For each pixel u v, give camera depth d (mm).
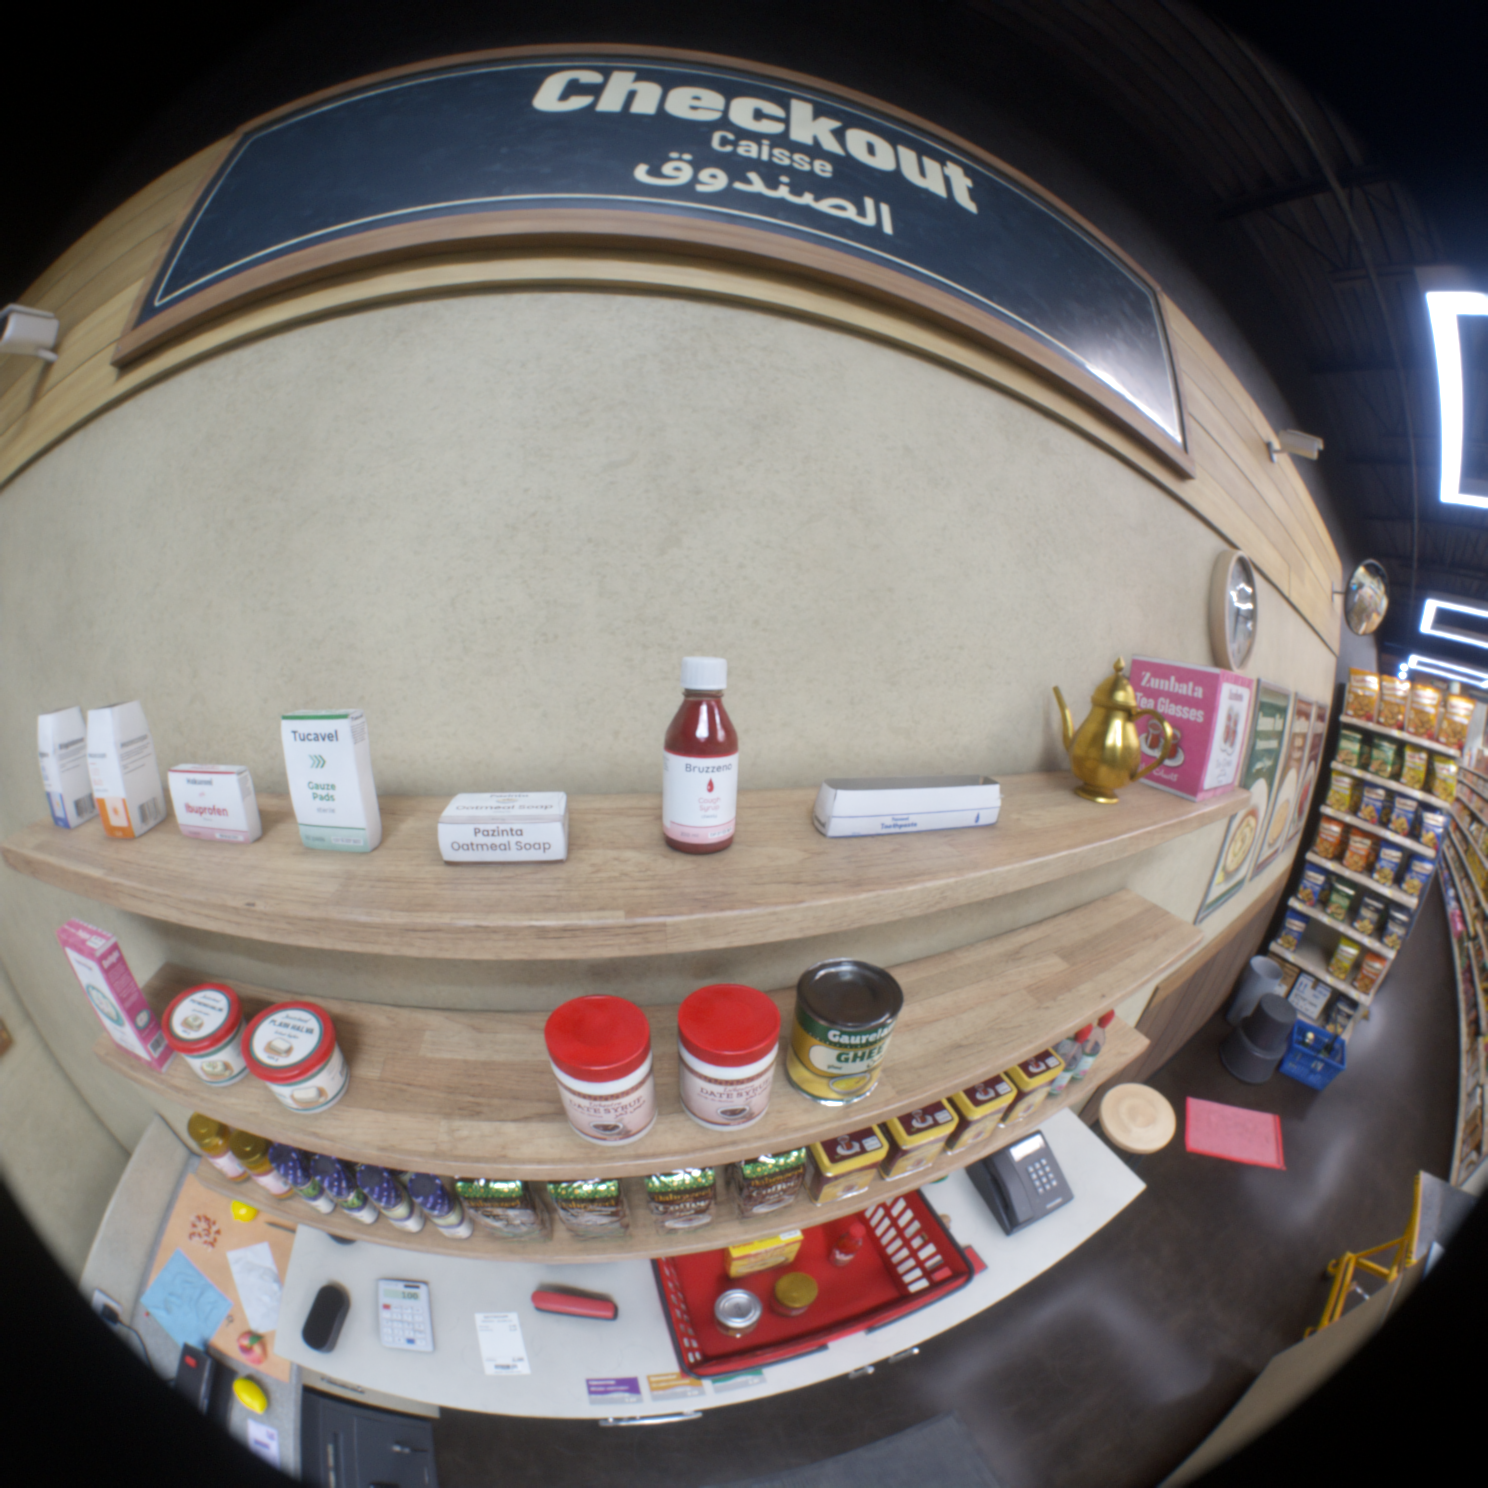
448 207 230
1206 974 1328
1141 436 523
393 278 255
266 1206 222
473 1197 317
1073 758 511
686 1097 372
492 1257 323
